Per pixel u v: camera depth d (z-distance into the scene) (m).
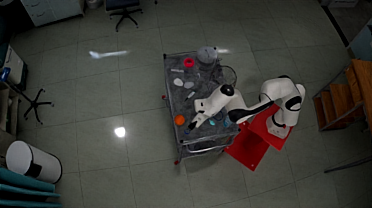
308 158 2.552
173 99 1.820
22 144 1.728
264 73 2.983
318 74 3.053
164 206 2.269
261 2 3.552
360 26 3.658
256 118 1.901
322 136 2.674
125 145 2.504
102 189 2.287
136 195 2.294
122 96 2.734
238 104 1.115
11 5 2.559
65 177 2.293
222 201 2.323
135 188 2.324
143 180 2.365
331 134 2.691
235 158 2.505
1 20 2.736
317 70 3.080
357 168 2.507
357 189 2.385
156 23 3.210
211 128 1.745
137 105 2.700
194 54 1.999
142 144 2.522
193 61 1.940
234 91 1.095
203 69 1.904
